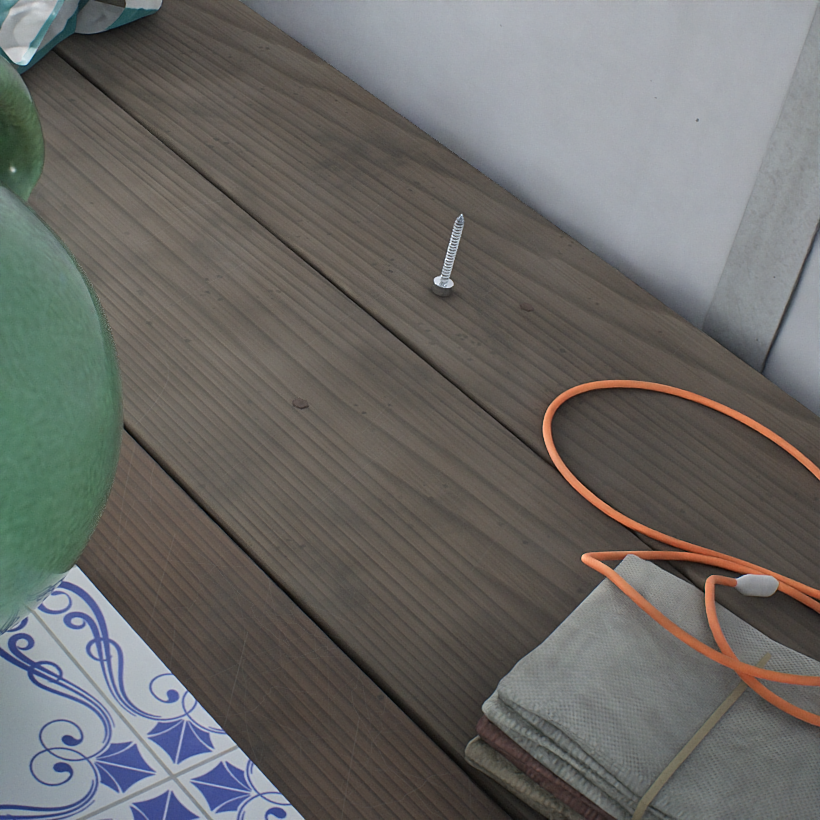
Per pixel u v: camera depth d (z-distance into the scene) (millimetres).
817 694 593
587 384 798
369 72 1112
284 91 999
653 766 558
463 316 834
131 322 775
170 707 583
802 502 759
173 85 978
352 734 592
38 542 509
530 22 995
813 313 887
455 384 788
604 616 605
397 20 1081
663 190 947
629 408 795
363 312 819
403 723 601
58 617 608
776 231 890
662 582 632
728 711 584
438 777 582
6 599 512
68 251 550
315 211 890
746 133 895
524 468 741
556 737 562
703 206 928
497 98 1029
